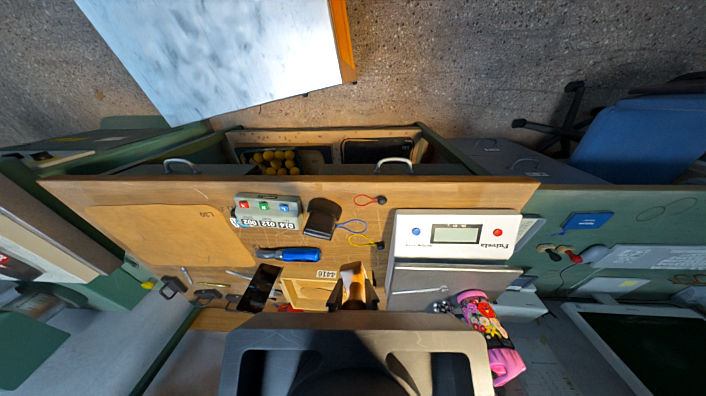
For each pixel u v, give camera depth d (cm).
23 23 93.4
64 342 85.8
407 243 43.5
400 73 95.8
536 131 108.9
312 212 40.0
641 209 55.6
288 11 22.5
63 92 113.0
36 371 77.3
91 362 79.2
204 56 25.9
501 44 86.4
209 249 60.1
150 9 23.2
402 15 82.6
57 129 128.8
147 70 27.4
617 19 79.0
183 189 45.3
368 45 89.8
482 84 96.4
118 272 87.7
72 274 58.3
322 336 6.6
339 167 55.9
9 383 64.2
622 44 83.7
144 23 24.1
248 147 106.2
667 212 55.6
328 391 5.4
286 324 7.1
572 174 69.2
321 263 61.6
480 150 94.3
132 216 52.3
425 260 45.7
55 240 53.9
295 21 23.0
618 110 63.4
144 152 82.6
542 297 90.5
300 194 43.8
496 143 97.4
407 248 43.9
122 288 89.3
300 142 103.0
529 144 113.8
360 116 110.2
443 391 7.2
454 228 41.4
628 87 93.2
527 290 75.8
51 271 57.4
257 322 7.3
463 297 45.2
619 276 76.6
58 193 49.1
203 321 88.1
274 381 7.4
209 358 79.1
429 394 7.2
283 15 22.7
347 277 18.4
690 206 53.8
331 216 41.0
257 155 101.5
